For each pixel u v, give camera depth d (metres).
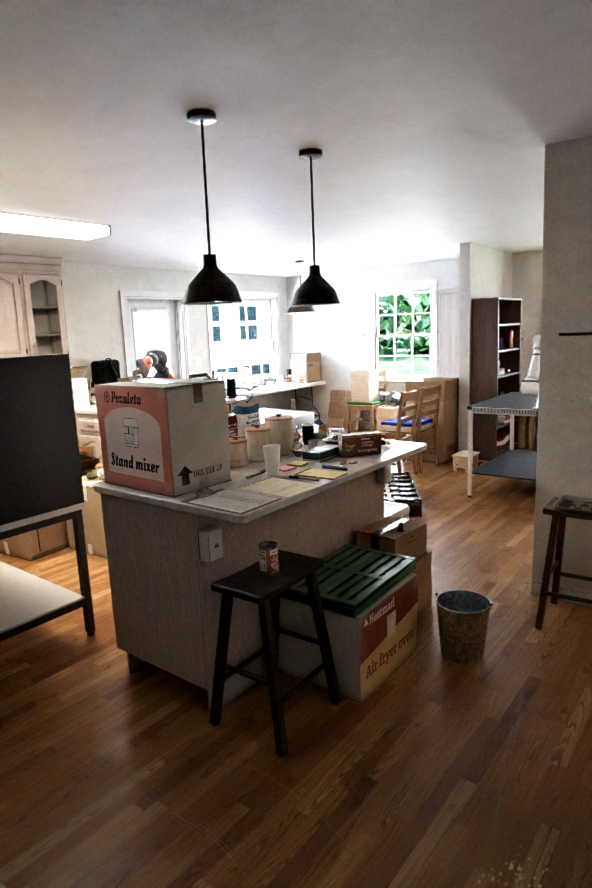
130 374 7.629
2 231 4.736
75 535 3.086
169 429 2.365
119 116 2.407
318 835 1.850
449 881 1.667
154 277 7.824
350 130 2.709
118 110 2.342
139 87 2.133
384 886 1.662
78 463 3.022
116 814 1.962
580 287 3.036
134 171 3.225
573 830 1.815
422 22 1.749
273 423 3.116
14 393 2.730
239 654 2.592
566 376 3.151
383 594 2.645
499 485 5.818
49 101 2.213
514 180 3.771
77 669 2.860
